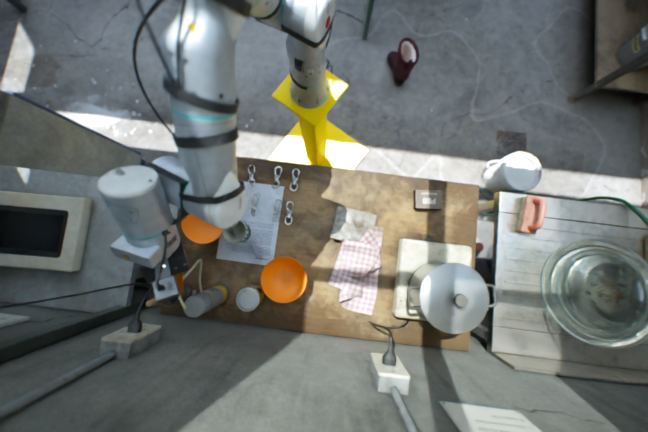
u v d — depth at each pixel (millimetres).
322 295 938
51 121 1233
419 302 767
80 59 1974
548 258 958
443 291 734
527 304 941
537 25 2015
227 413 467
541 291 946
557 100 1951
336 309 933
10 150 1092
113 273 865
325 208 971
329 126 1910
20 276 864
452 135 1919
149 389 507
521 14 2025
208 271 946
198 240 906
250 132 1916
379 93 1951
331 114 1933
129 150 1717
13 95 1084
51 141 1243
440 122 1929
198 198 499
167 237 561
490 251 1577
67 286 861
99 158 1504
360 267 935
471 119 1933
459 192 979
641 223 969
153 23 2007
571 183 1884
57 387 471
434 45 1995
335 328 926
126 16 2013
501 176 1659
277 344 796
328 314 931
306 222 966
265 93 1949
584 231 969
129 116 1927
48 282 862
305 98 995
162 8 2021
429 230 964
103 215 886
